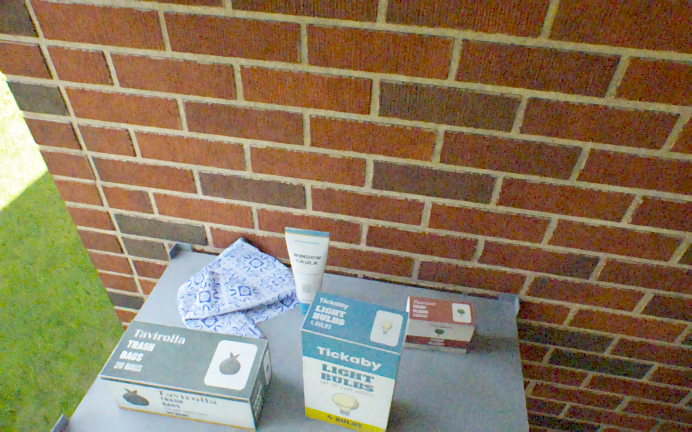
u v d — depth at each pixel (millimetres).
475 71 638
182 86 736
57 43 730
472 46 617
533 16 579
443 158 737
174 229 961
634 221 747
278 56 675
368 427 695
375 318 591
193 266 960
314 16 629
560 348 991
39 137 862
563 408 1132
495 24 594
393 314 597
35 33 722
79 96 785
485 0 577
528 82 634
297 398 750
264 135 770
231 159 815
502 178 744
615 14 561
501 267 870
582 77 616
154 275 1078
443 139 715
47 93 793
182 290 884
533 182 735
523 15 581
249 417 677
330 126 735
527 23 586
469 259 867
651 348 936
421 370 796
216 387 653
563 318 925
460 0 583
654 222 741
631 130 651
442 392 766
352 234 879
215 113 759
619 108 635
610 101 633
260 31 655
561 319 928
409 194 798
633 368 987
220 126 774
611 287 850
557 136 678
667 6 546
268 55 677
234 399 647
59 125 834
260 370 689
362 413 672
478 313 892
